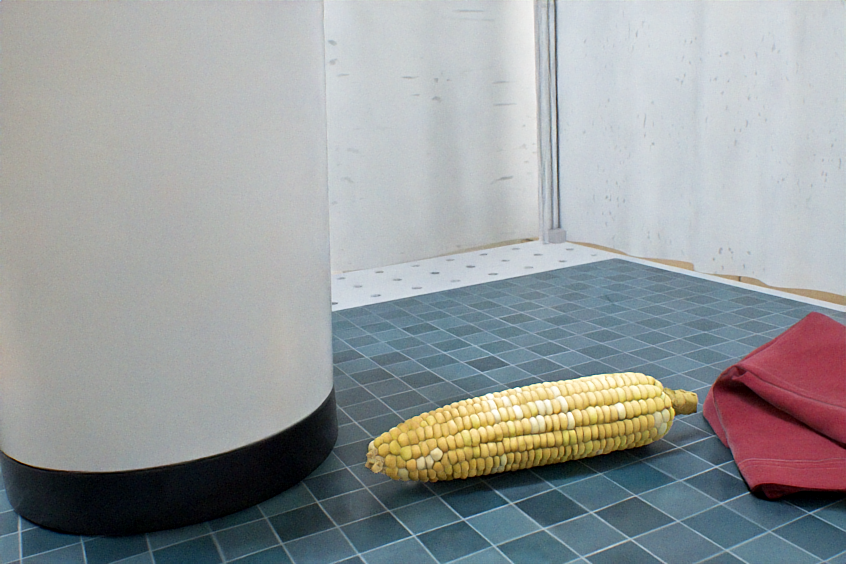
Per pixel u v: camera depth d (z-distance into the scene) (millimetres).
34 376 383
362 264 989
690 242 911
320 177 439
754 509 393
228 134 371
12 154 347
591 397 438
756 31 779
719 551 360
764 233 803
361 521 404
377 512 412
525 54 1062
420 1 969
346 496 430
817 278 768
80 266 361
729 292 779
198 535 401
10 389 393
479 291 842
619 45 946
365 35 935
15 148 346
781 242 779
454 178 1046
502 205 1098
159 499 400
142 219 360
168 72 349
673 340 649
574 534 381
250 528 404
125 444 389
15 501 427
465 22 1014
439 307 790
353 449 487
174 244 369
